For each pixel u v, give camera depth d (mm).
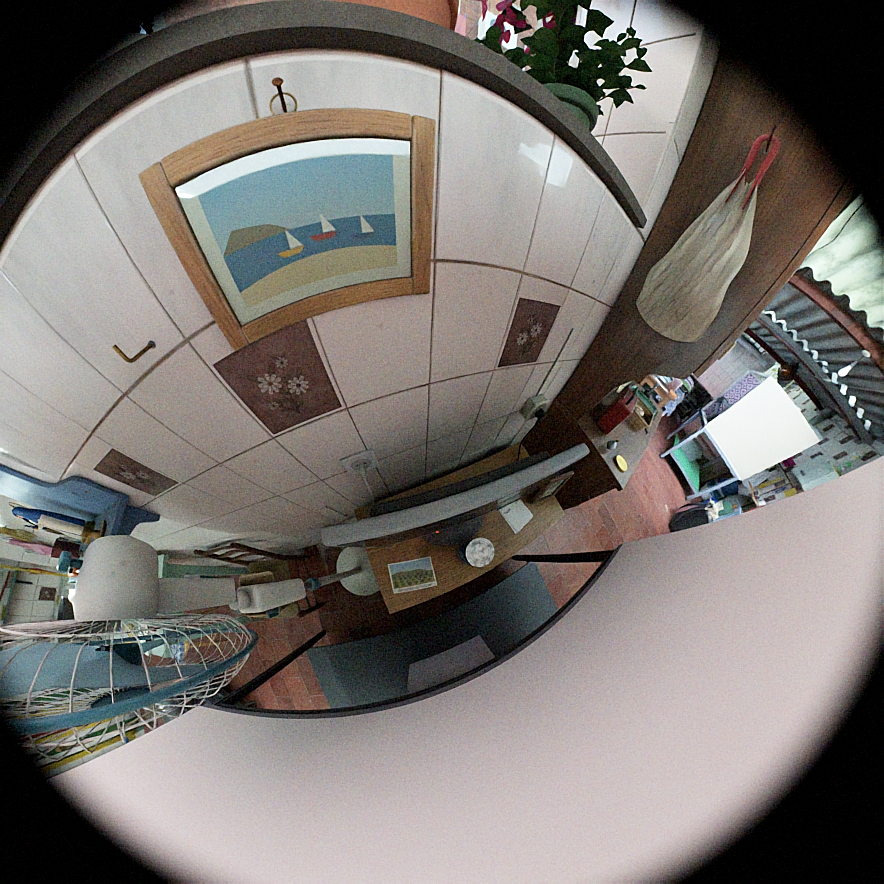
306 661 576
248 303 97
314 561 988
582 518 1142
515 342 300
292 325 145
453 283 176
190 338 82
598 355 377
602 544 997
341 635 729
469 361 306
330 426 299
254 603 203
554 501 625
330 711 141
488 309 224
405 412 356
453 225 112
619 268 168
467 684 185
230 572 630
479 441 636
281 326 130
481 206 95
